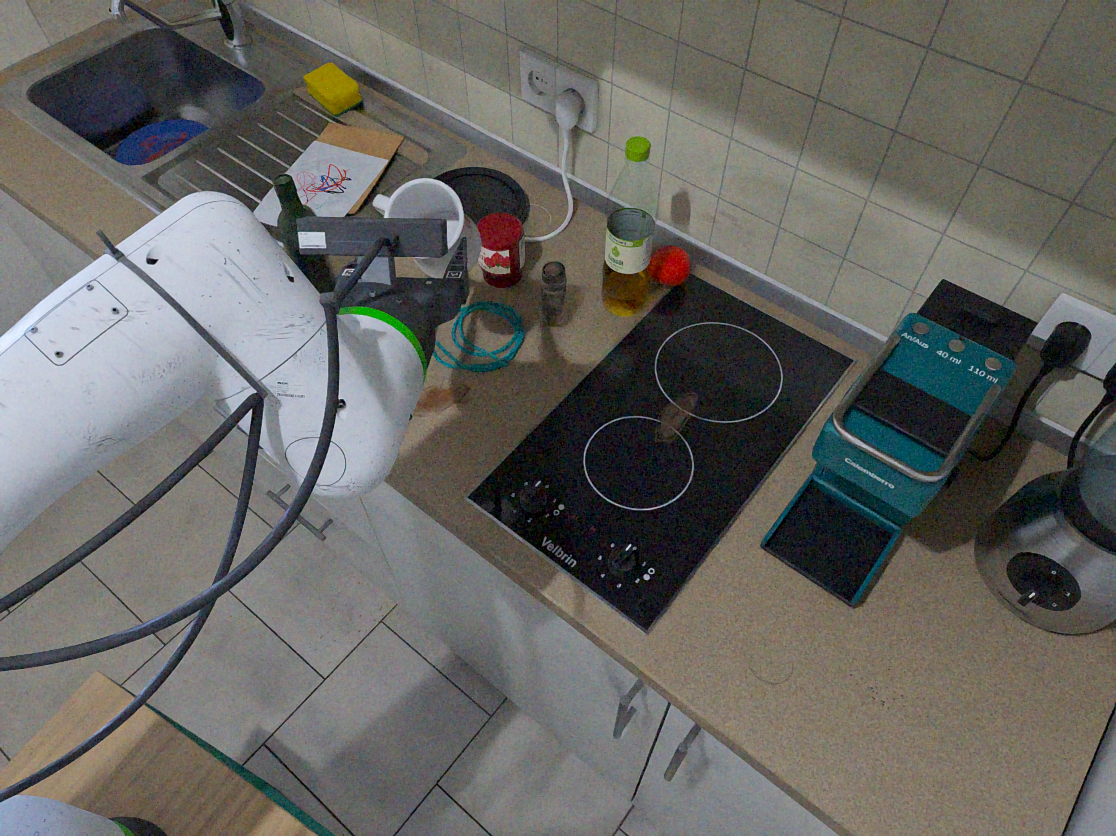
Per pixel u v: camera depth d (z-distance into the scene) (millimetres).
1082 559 849
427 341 701
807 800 852
